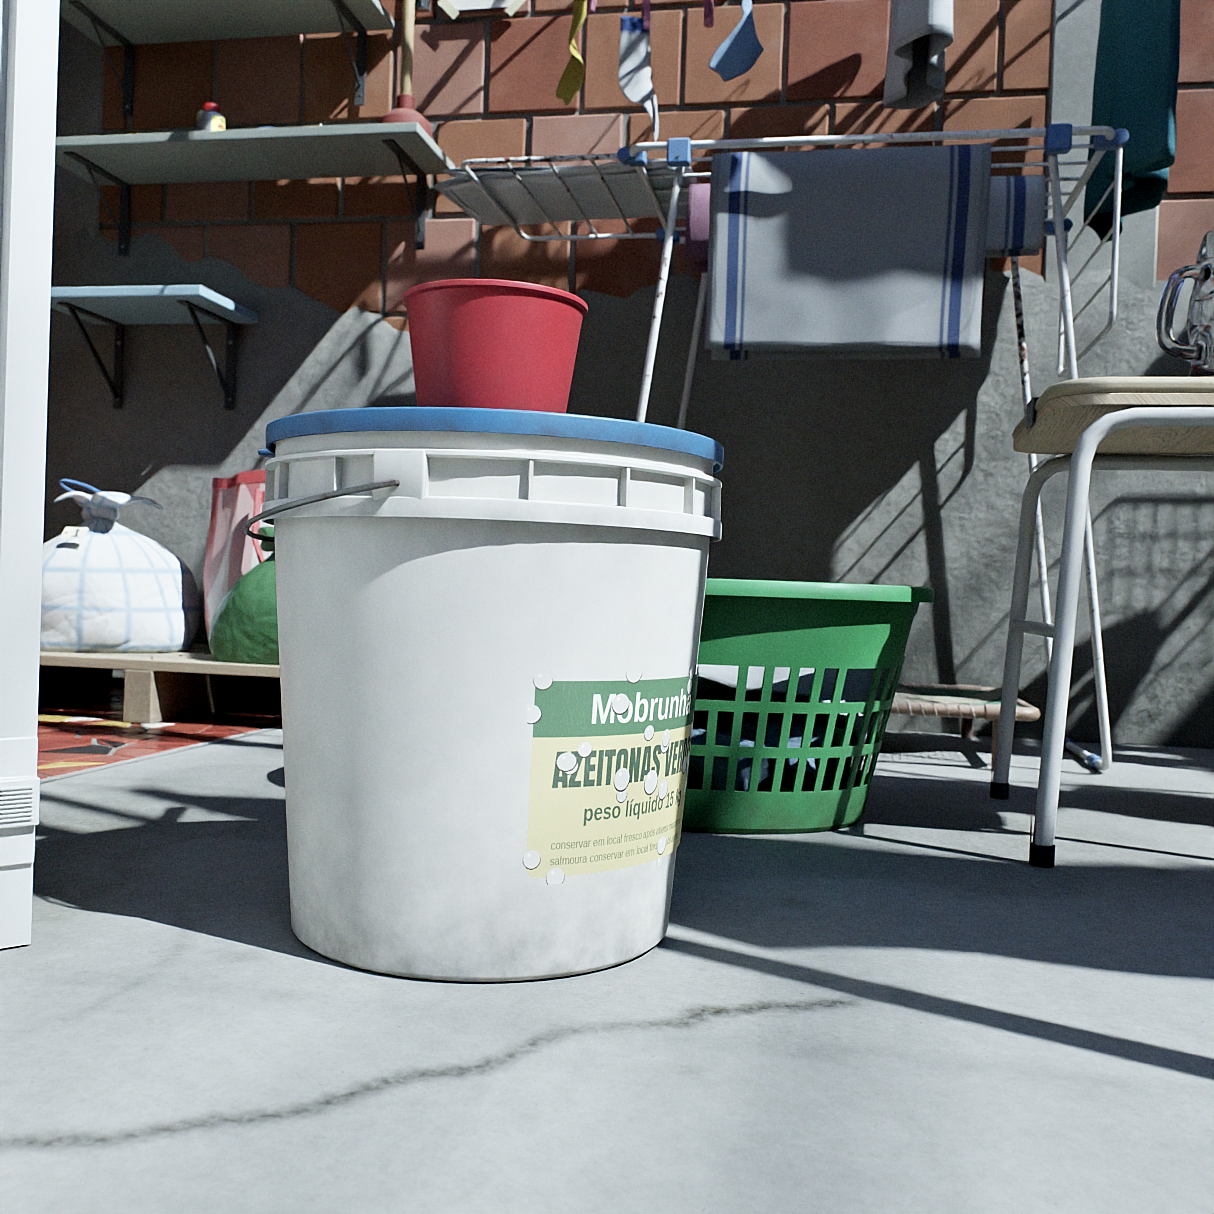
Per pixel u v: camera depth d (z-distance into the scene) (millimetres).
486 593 704
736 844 1168
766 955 811
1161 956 841
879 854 1144
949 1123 557
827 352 1863
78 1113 534
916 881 1039
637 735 754
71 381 2575
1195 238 2153
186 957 759
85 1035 625
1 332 759
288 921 850
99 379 2562
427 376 799
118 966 737
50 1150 499
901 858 1129
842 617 1191
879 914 927
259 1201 464
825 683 1254
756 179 1823
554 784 723
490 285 770
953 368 2227
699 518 775
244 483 2120
